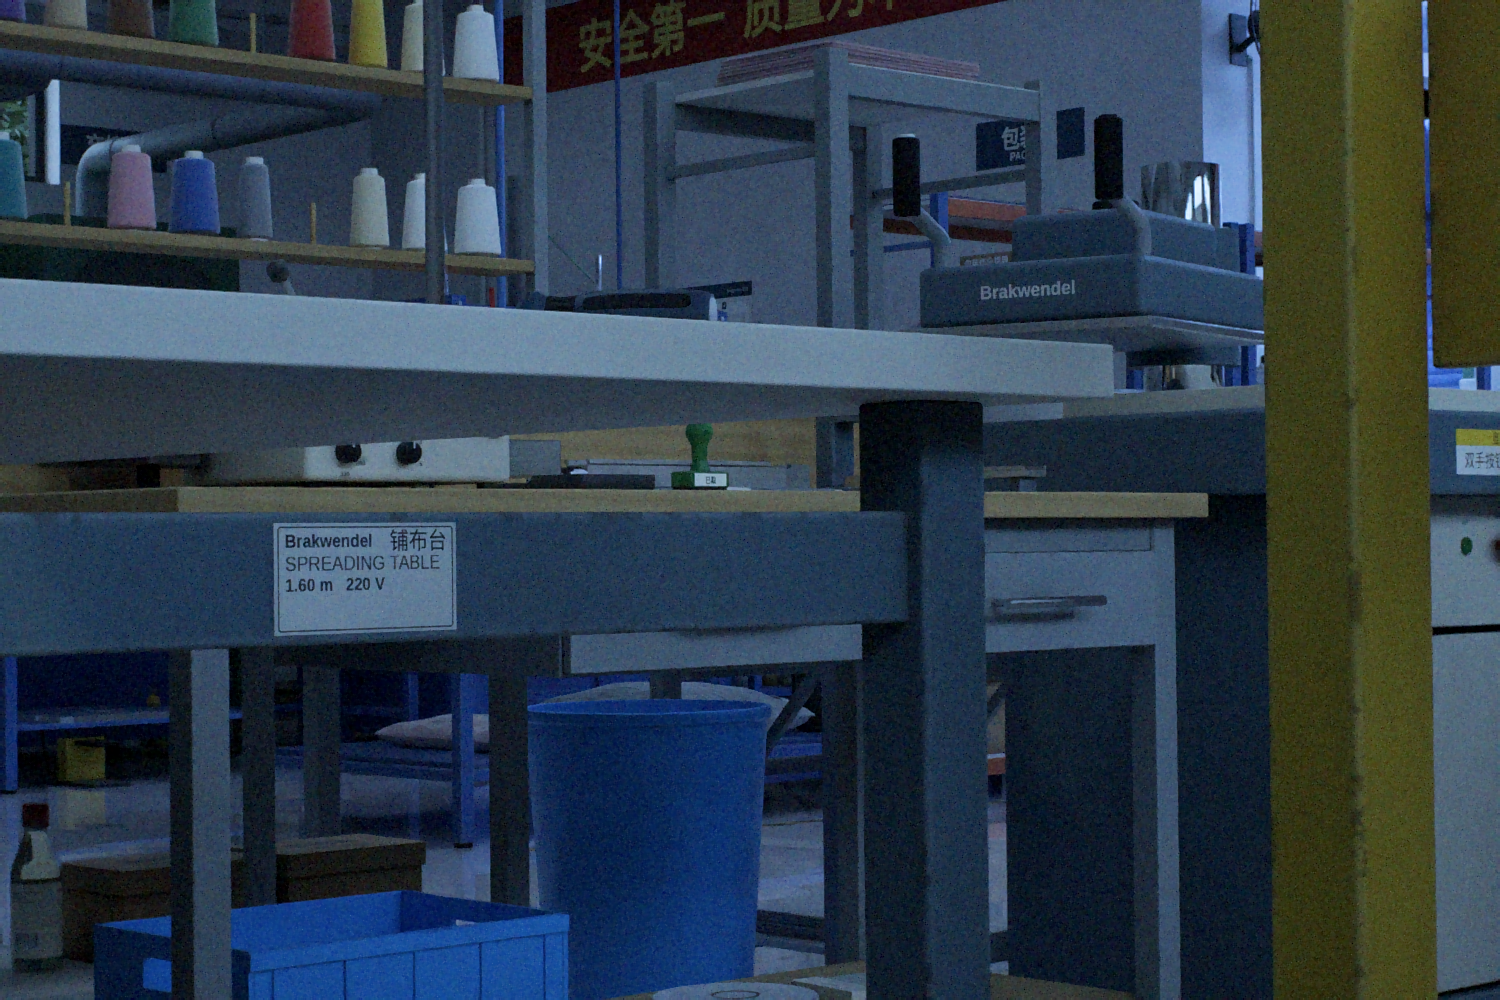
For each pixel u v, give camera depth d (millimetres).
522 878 3925
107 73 10864
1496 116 1270
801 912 4522
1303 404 1274
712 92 4575
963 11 11965
